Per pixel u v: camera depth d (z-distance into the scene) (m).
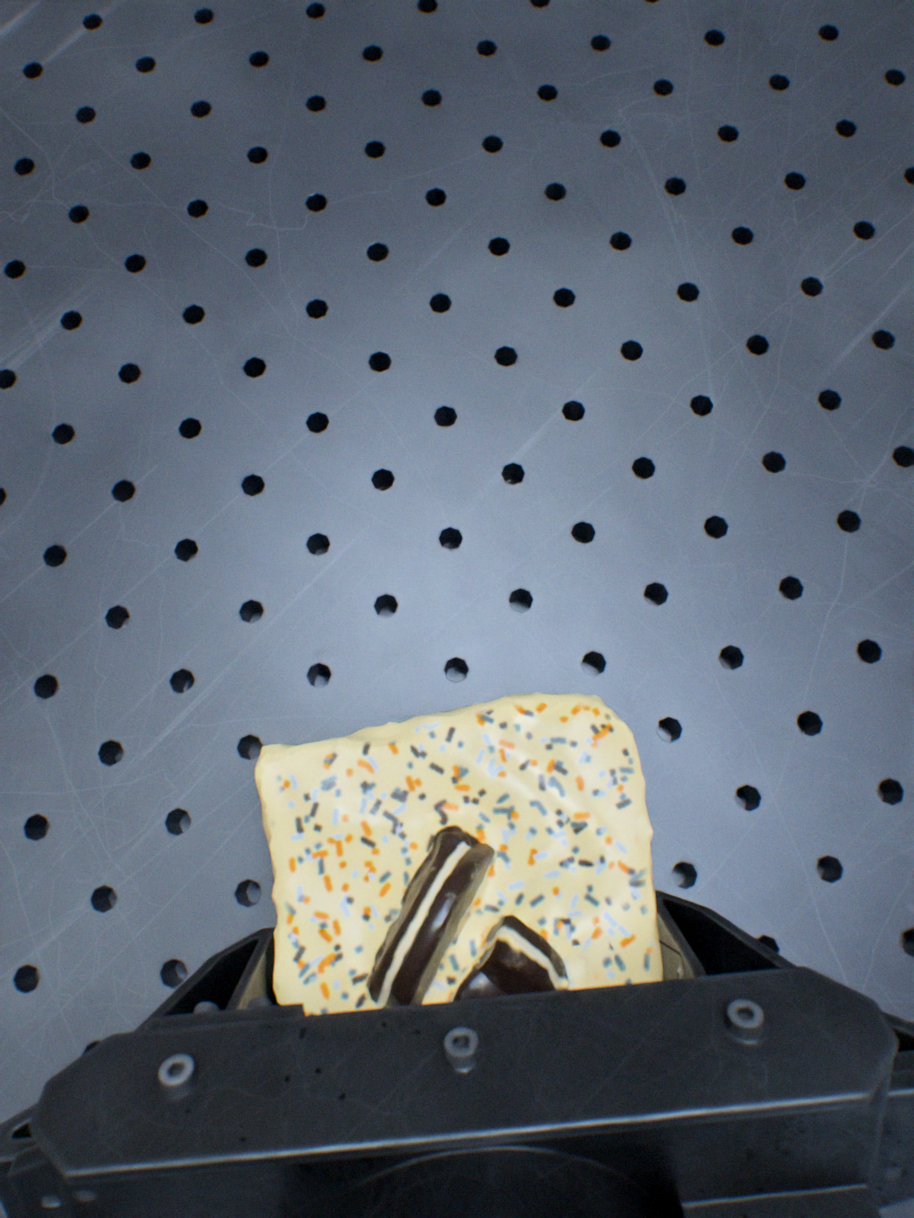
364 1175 0.130
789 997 0.128
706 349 0.264
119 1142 0.117
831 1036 0.122
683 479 0.255
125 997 0.224
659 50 0.290
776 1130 0.130
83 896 0.230
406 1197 0.125
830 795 0.233
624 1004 0.129
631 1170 0.132
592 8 0.295
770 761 0.235
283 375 0.265
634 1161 0.131
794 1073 0.118
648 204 0.277
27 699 0.243
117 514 0.255
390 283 0.271
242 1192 0.130
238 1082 0.123
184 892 0.230
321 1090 0.121
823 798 0.233
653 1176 0.133
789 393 0.261
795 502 0.253
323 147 0.284
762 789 0.234
